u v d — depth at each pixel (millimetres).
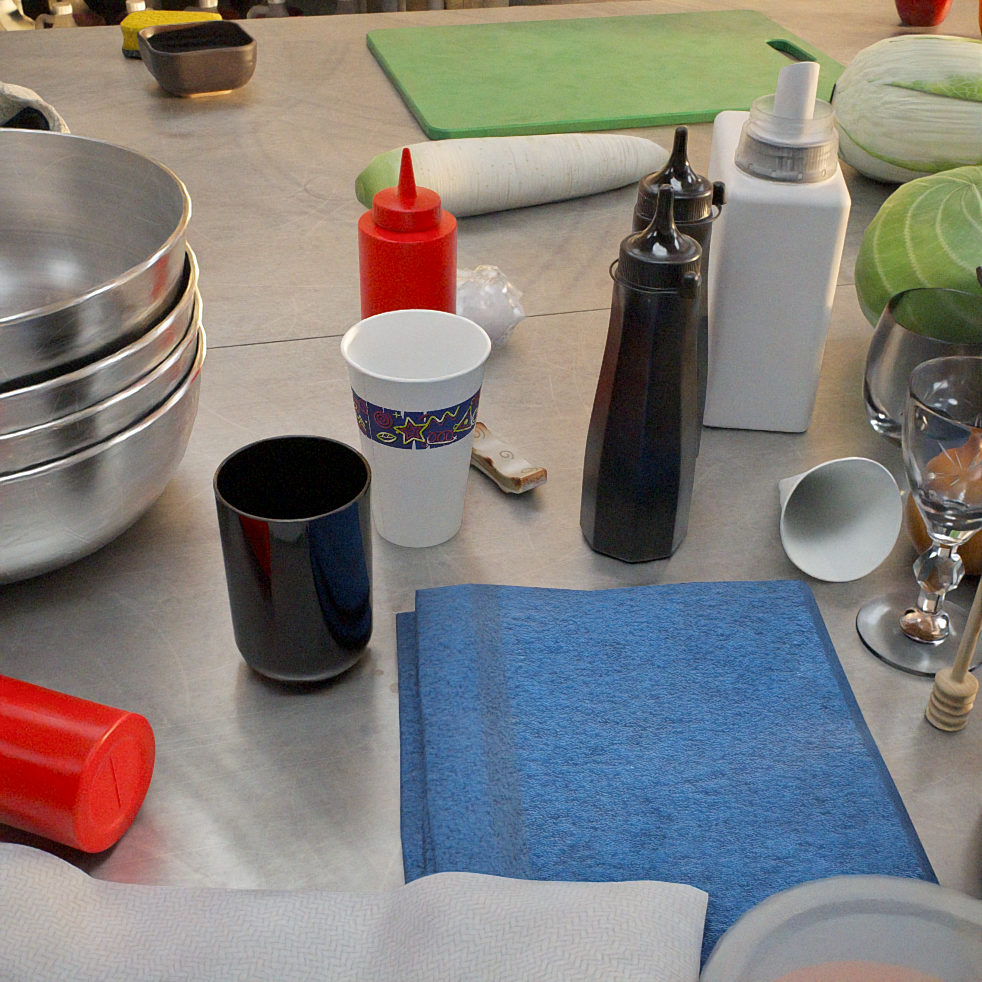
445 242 805
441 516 763
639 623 689
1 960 514
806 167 798
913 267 898
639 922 500
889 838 574
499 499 815
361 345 750
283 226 1142
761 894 548
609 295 1048
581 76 1455
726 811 586
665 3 1756
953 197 897
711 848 568
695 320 705
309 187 1214
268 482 673
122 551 764
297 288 1045
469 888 535
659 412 715
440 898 534
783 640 682
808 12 1736
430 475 739
